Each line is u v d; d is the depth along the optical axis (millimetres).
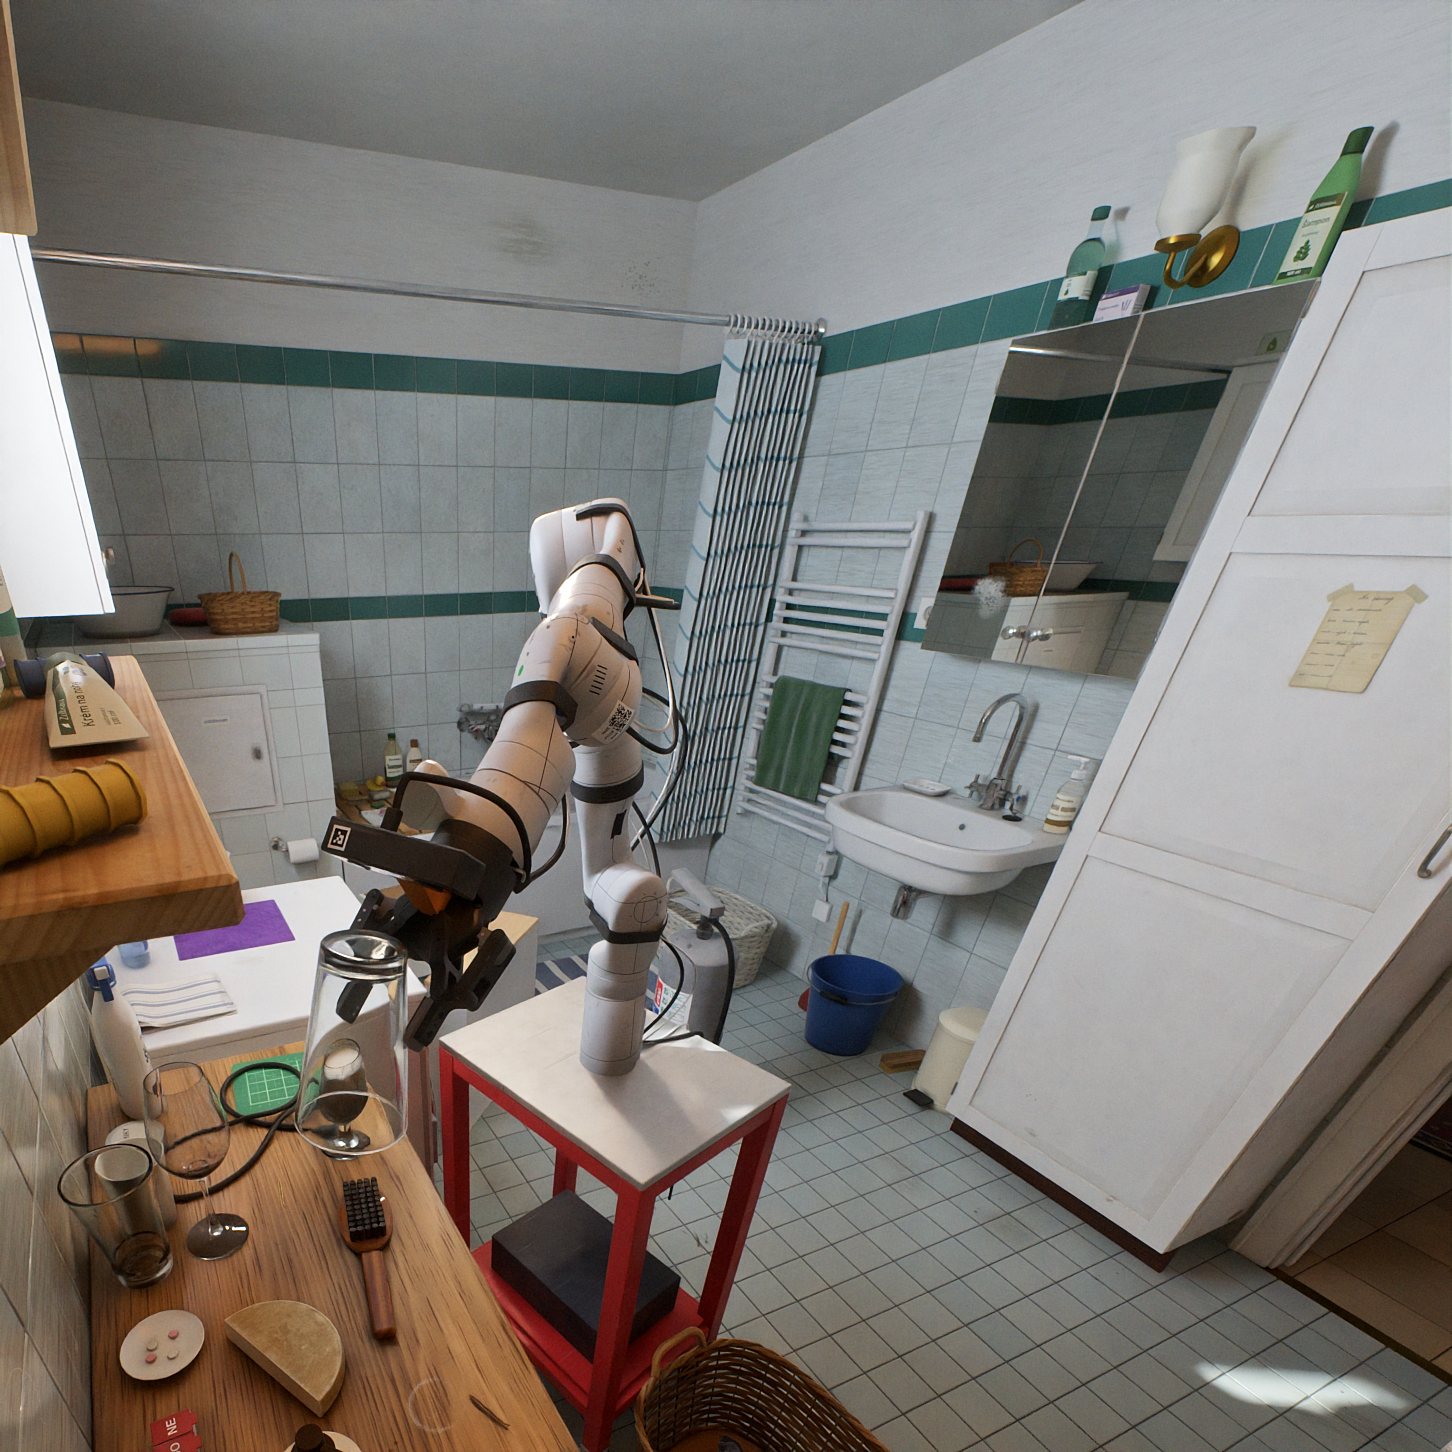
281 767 2523
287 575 2830
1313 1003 1462
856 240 2252
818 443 2502
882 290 2217
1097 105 1703
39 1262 670
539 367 2793
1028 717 2110
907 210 2107
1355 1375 1660
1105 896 1746
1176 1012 1671
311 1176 966
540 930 3303
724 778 3153
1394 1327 1759
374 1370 744
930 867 2023
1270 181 1499
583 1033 1216
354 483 2761
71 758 408
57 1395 626
